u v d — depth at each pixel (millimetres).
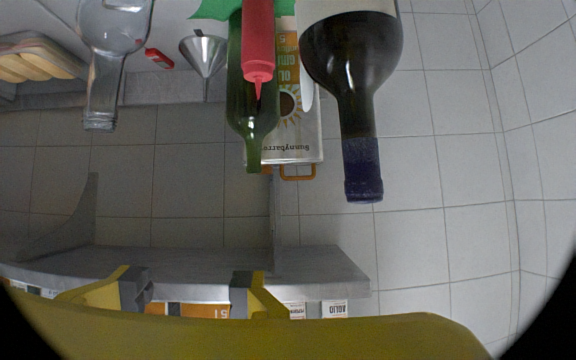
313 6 243
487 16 834
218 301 425
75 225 668
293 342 72
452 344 66
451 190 755
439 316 79
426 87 829
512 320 661
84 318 75
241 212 748
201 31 615
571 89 550
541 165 648
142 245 728
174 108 819
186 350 67
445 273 703
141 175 772
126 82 804
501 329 657
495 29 803
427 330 73
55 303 79
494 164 770
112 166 779
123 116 814
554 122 606
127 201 755
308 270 499
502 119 796
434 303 685
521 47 705
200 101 789
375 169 229
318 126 575
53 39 604
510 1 727
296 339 73
